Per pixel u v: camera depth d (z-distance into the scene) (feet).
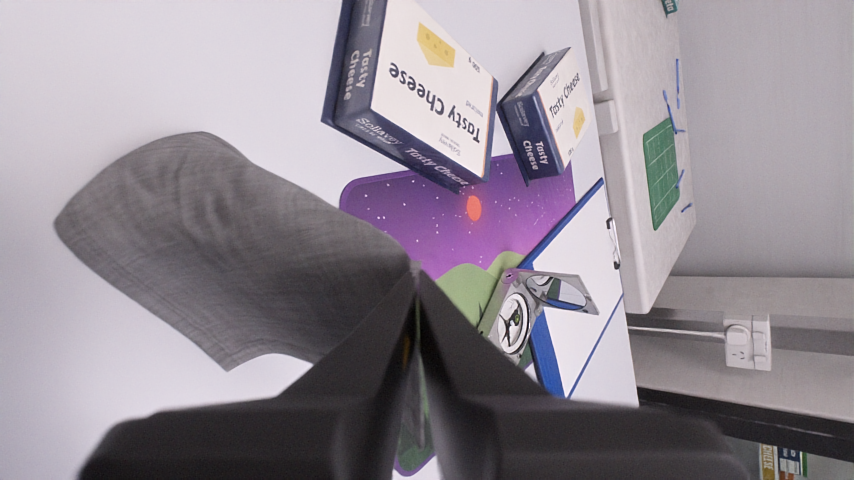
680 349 3.637
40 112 0.591
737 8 3.950
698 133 4.476
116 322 0.652
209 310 0.692
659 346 3.751
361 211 1.011
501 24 1.515
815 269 4.291
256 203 0.506
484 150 1.167
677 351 3.622
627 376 2.492
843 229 4.055
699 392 3.114
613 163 2.836
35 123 0.587
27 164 0.580
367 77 0.896
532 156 1.545
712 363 3.370
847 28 3.584
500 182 1.478
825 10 3.623
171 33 0.717
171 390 0.706
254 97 0.824
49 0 0.601
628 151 2.788
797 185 4.143
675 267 5.089
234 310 0.674
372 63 0.895
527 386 0.244
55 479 0.595
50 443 0.592
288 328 0.622
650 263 3.119
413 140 0.979
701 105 4.375
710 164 4.509
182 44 0.730
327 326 0.545
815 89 3.830
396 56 0.924
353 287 0.469
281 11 0.871
